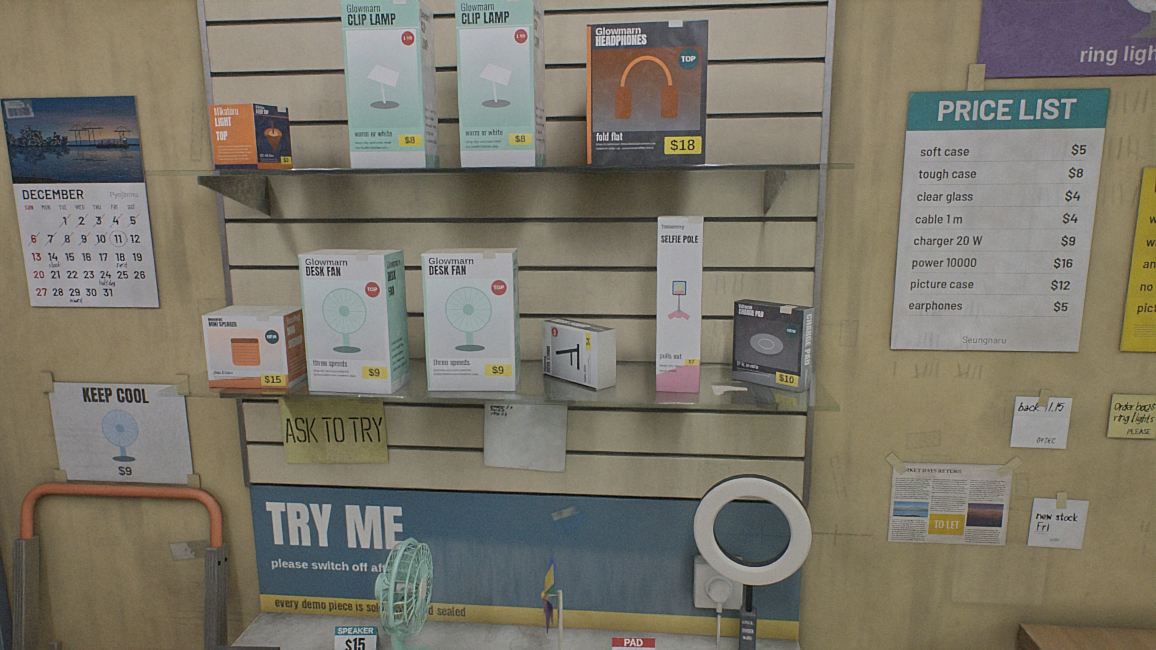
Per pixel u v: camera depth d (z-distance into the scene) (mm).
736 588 1354
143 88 1346
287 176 1329
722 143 1242
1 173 1405
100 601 1564
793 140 1230
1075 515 1317
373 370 1140
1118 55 1171
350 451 1415
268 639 1418
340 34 1273
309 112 1303
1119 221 1220
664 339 1127
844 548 1374
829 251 1277
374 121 1084
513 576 1437
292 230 1347
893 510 1350
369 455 1413
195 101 1341
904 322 1282
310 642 1408
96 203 1392
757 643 1392
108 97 1351
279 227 1349
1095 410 1281
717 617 1409
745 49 1211
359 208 1327
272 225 1349
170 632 1560
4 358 1479
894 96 1220
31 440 1508
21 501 1537
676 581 1404
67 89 1361
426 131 1095
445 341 1143
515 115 1074
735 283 1284
